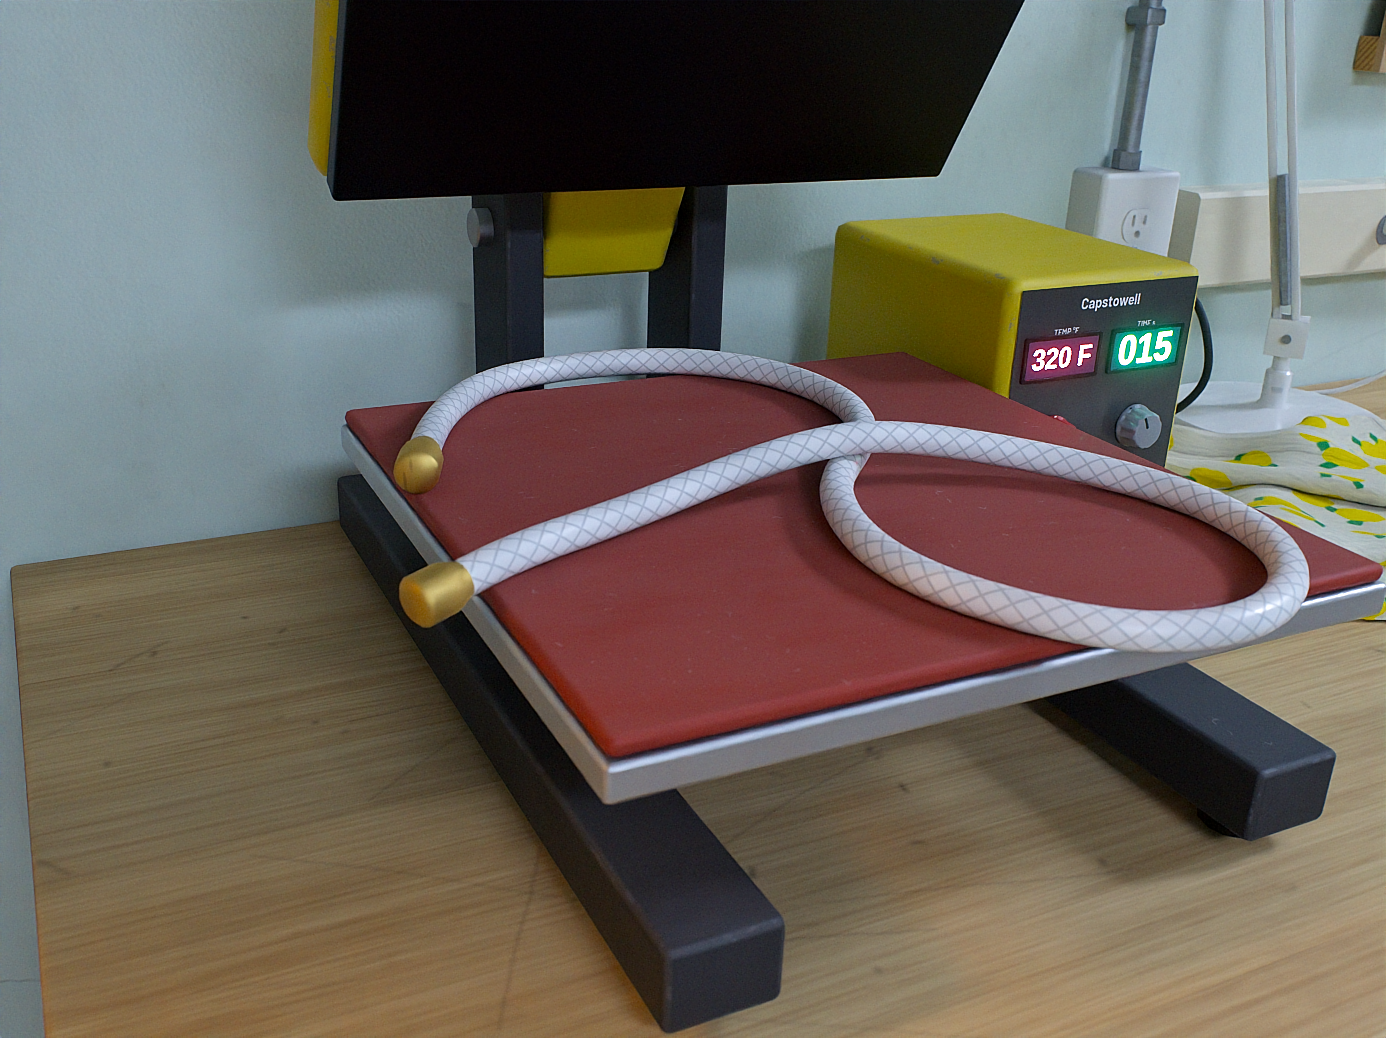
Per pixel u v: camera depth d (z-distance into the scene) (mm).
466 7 632
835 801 652
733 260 1025
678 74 710
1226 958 557
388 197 704
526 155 715
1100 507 653
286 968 532
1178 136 1176
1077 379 870
